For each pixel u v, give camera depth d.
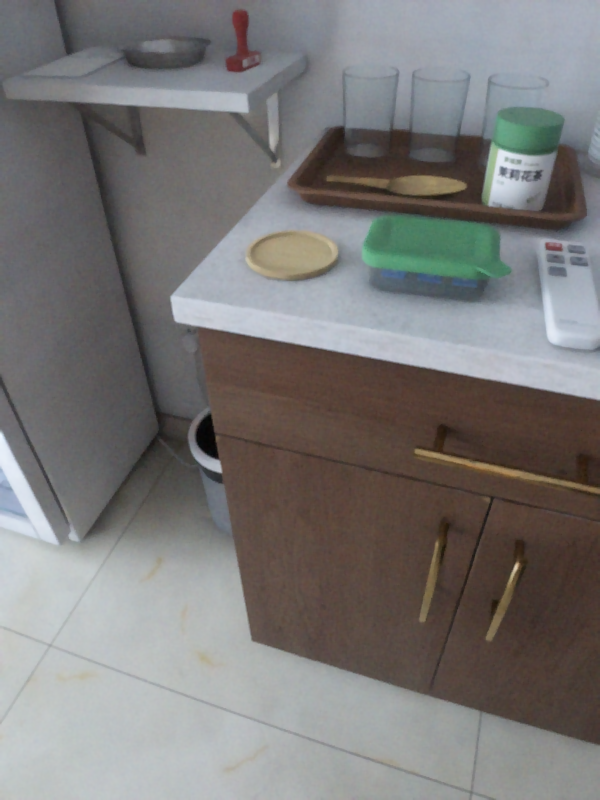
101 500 1.276
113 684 1.058
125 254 1.180
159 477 1.426
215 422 0.666
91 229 1.061
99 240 1.090
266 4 0.802
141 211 1.099
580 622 0.694
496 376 0.480
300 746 0.976
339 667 0.988
